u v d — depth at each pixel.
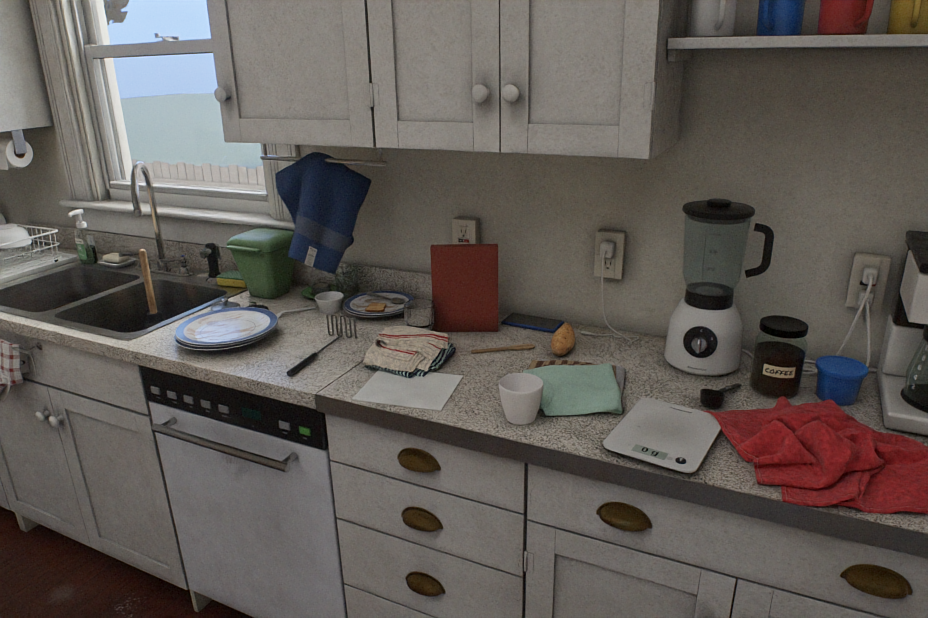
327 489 1.586
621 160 1.624
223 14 1.611
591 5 1.245
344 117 1.564
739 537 1.153
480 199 1.825
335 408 1.453
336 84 1.544
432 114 1.461
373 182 1.959
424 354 1.546
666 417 1.301
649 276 1.686
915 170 1.362
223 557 1.878
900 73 1.319
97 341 1.774
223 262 2.314
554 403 1.366
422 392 1.457
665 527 1.211
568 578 1.360
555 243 1.770
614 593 1.321
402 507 1.493
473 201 1.836
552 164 1.703
